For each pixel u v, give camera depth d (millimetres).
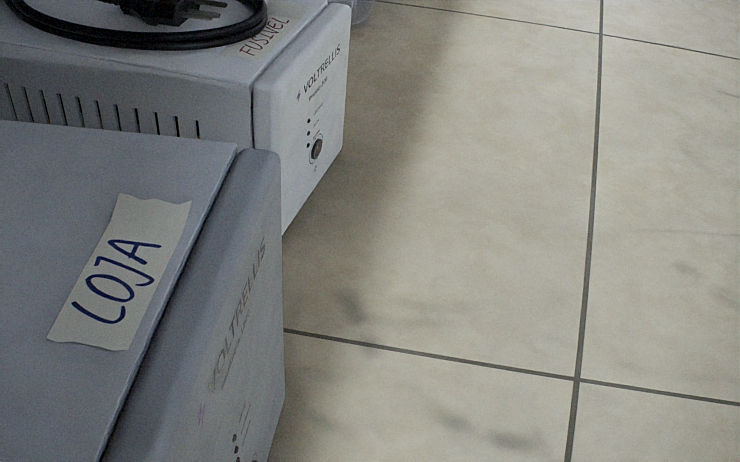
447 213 579
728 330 514
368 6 793
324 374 474
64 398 227
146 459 214
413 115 662
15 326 244
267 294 338
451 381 475
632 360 492
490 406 463
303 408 456
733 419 463
